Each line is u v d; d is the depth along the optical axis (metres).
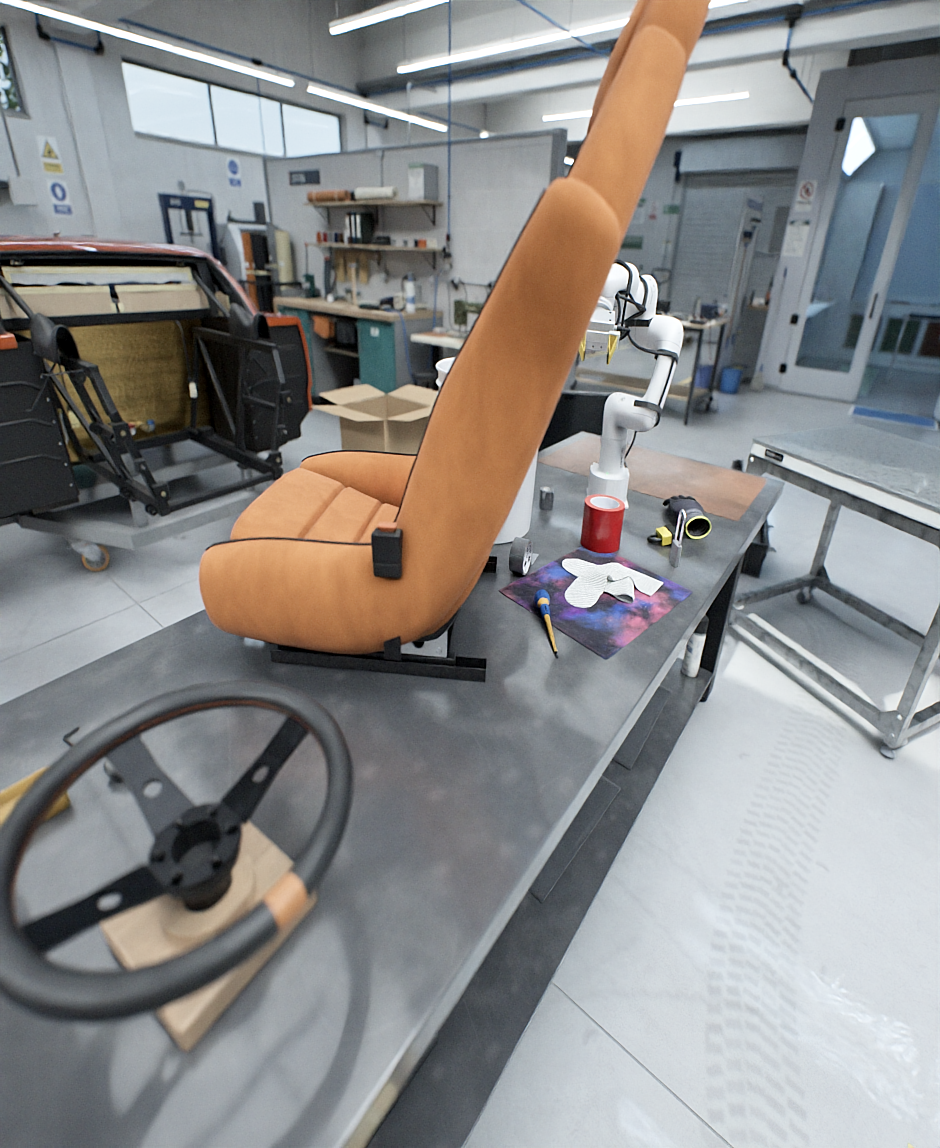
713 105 8.899
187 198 6.916
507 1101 1.159
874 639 2.651
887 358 10.018
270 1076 0.512
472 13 7.553
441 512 0.816
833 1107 1.171
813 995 1.349
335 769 0.584
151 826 0.586
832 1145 1.120
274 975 0.582
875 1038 1.278
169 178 7.099
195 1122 0.483
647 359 9.686
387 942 0.614
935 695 2.319
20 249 2.607
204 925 0.570
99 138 6.378
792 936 1.465
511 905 0.681
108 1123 0.481
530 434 0.775
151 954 0.565
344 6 8.398
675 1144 1.112
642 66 0.648
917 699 1.899
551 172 4.280
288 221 6.420
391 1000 0.567
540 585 1.284
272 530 0.990
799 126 10.137
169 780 0.622
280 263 6.366
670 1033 1.272
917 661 1.865
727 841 1.698
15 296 2.500
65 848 0.694
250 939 0.444
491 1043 1.115
